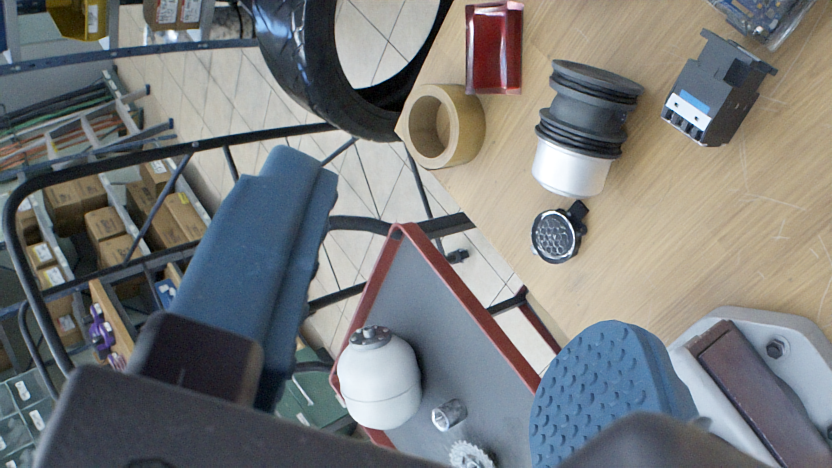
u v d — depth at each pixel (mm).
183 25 1286
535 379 767
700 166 480
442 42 561
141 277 2396
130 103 2720
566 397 119
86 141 2791
